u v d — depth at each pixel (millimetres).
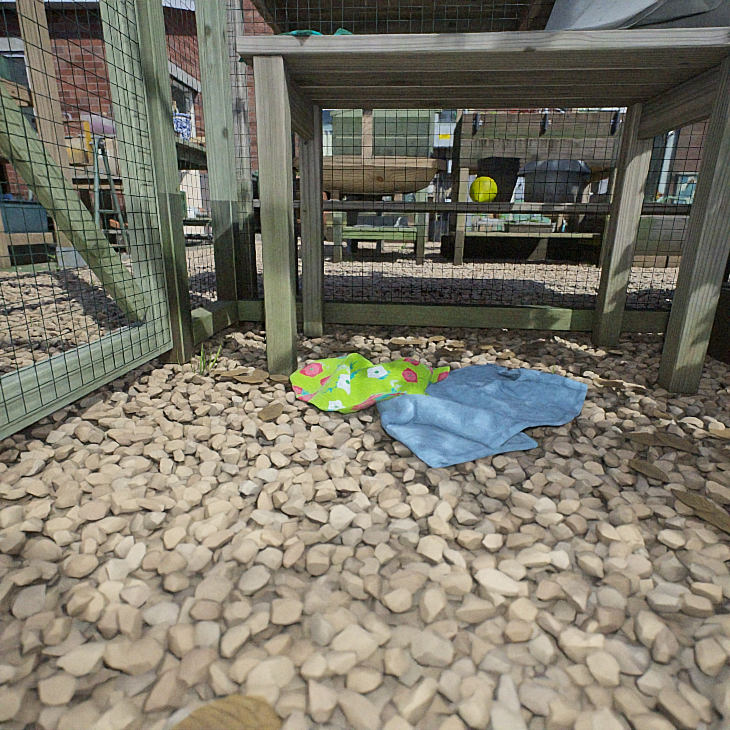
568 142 2533
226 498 438
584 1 698
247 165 1067
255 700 239
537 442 542
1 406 461
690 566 348
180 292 789
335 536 390
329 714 251
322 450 510
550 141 2538
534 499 431
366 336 1053
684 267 686
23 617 305
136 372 771
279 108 646
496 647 302
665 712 253
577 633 291
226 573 340
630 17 587
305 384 691
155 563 358
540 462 510
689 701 256
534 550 362
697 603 314
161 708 255
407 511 417
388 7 1300
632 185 888
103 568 344
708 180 640
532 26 1357
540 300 1532
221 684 264
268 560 347
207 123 962
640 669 273
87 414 598
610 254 931
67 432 563
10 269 2153
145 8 670
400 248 4351
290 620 302
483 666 281
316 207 942
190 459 520
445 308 1027
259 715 232
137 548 368
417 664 285
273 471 470
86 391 583
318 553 353
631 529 388
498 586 327
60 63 5712
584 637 289
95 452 523
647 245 2732
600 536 387
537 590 330
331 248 4247
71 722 238
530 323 1022
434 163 1181
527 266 2811
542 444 547
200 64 934
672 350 707
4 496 433
